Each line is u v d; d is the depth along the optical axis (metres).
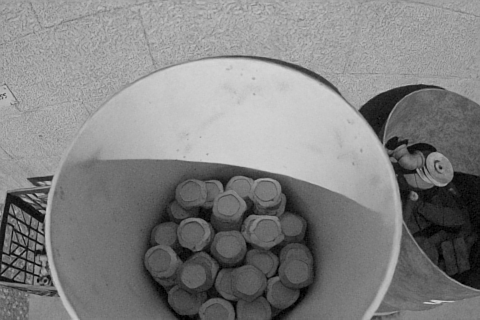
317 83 0.433
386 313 0.758
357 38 0.518
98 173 0.444
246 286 0.538
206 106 0.545
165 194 0.671
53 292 0.701
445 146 0.714
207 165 0.696
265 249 0.599
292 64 0.571
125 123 0.469
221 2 0.437
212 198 0.680
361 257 0.366
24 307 0.780
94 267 0.376
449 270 0.521
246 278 0.547
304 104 0.477
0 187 0.889
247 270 0.553
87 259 0.367
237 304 0.549
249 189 0.686
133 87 0.439
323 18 0.477
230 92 0.520
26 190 0.753
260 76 0.479
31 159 0.752
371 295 0.264
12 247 0.914
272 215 0.657
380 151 0.362
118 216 0.514
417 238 0.554
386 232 0.317
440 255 0.578
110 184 0.482
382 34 0.508
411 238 0.391
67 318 0.772
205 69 0.475
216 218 0.633
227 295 0.555
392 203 0.320
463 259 0.530
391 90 0.655
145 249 0.626
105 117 0.424
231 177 0.757
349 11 0.463
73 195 0.378
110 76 0.541
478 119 0.576
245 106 0.546
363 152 0.398
